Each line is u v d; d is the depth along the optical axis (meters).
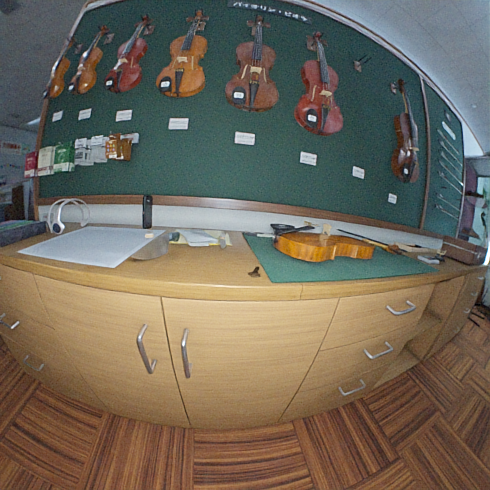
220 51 0.491
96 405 0.376
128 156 0.542
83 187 0.576
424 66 0.978
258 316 0.305
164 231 0.599
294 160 0.664
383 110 0.625
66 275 0.238
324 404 0.488
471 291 0.561
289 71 0.547
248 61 0.445
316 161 0.674
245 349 0.327
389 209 0.782
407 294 0.365
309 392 0.427
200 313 0.289
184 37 0.382
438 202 0.832
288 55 0.520
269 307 0.302
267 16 0.431
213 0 0.366
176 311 0.283
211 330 0.303
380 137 0.667
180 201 0.646
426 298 0.398
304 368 0.376
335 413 0.560
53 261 0.247
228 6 0.389
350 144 0.666
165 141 0.585
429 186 0.784
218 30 0.448
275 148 0.643
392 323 0.389
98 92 0.462
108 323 0.276
